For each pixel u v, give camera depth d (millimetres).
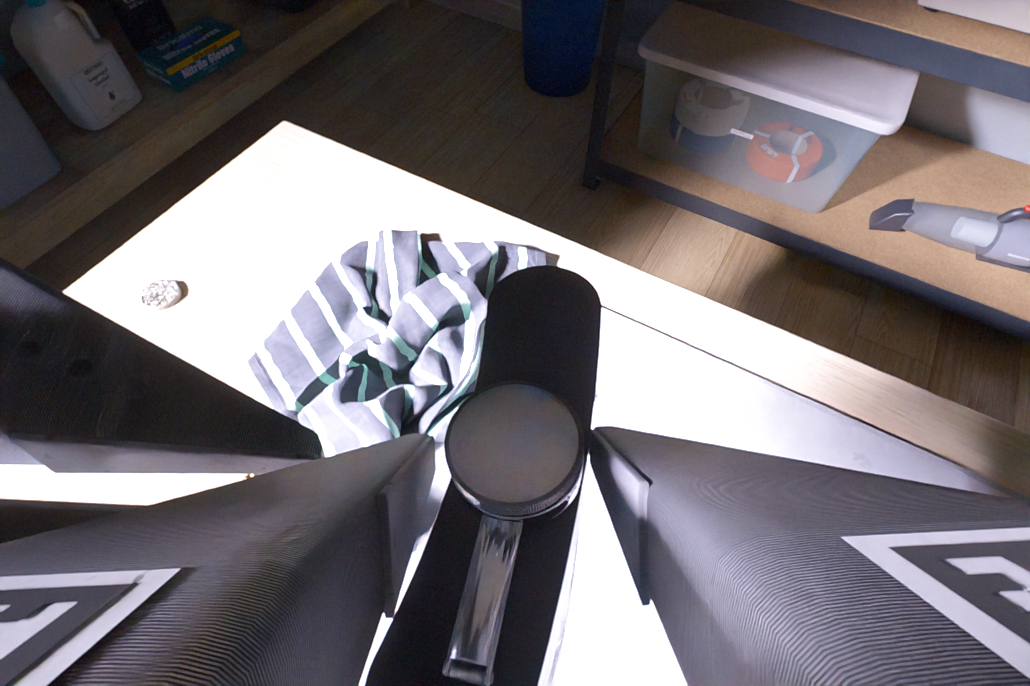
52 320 100
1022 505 52
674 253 1554
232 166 540
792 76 1294
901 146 1648
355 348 399
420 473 95
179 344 433
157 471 103
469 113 1864
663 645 327
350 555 57
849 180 1565
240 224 500
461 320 411
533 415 91
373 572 65
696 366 428
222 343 434
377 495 70
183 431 97
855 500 56
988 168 1604
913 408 416
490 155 1755
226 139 1769
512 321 119
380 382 413
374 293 453
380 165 545
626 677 318
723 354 438
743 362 435
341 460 88
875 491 59
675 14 1433
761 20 1132
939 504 54
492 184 1686
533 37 1771
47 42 1290
